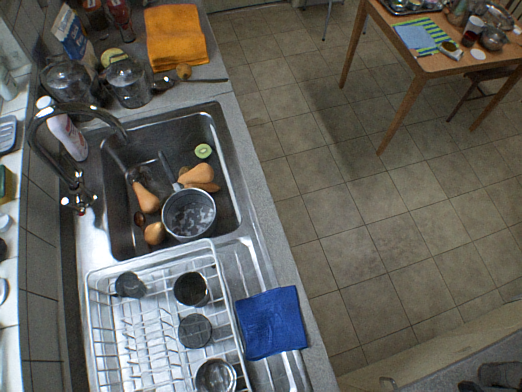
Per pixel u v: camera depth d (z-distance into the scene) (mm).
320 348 737
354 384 1071
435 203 1927
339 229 1844
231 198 1050
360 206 1911
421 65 1396
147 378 705
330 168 2026
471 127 2160
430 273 1735
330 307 1653
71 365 707
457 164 2057
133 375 620
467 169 2041
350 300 1669
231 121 1028
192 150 1179
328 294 1682
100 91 1084
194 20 1179
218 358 669
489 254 1784
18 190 710
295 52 2498
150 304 779
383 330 1603
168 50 1083
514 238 1829
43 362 625
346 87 2338
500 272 1736
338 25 2667
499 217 1890
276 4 2784
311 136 2135
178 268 820
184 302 702
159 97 1071
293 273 815
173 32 1138
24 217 711
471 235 1836
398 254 1782
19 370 541
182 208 1075
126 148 1070
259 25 2646
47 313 698
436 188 1973
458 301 1666
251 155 972
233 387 652
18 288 614
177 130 1075
